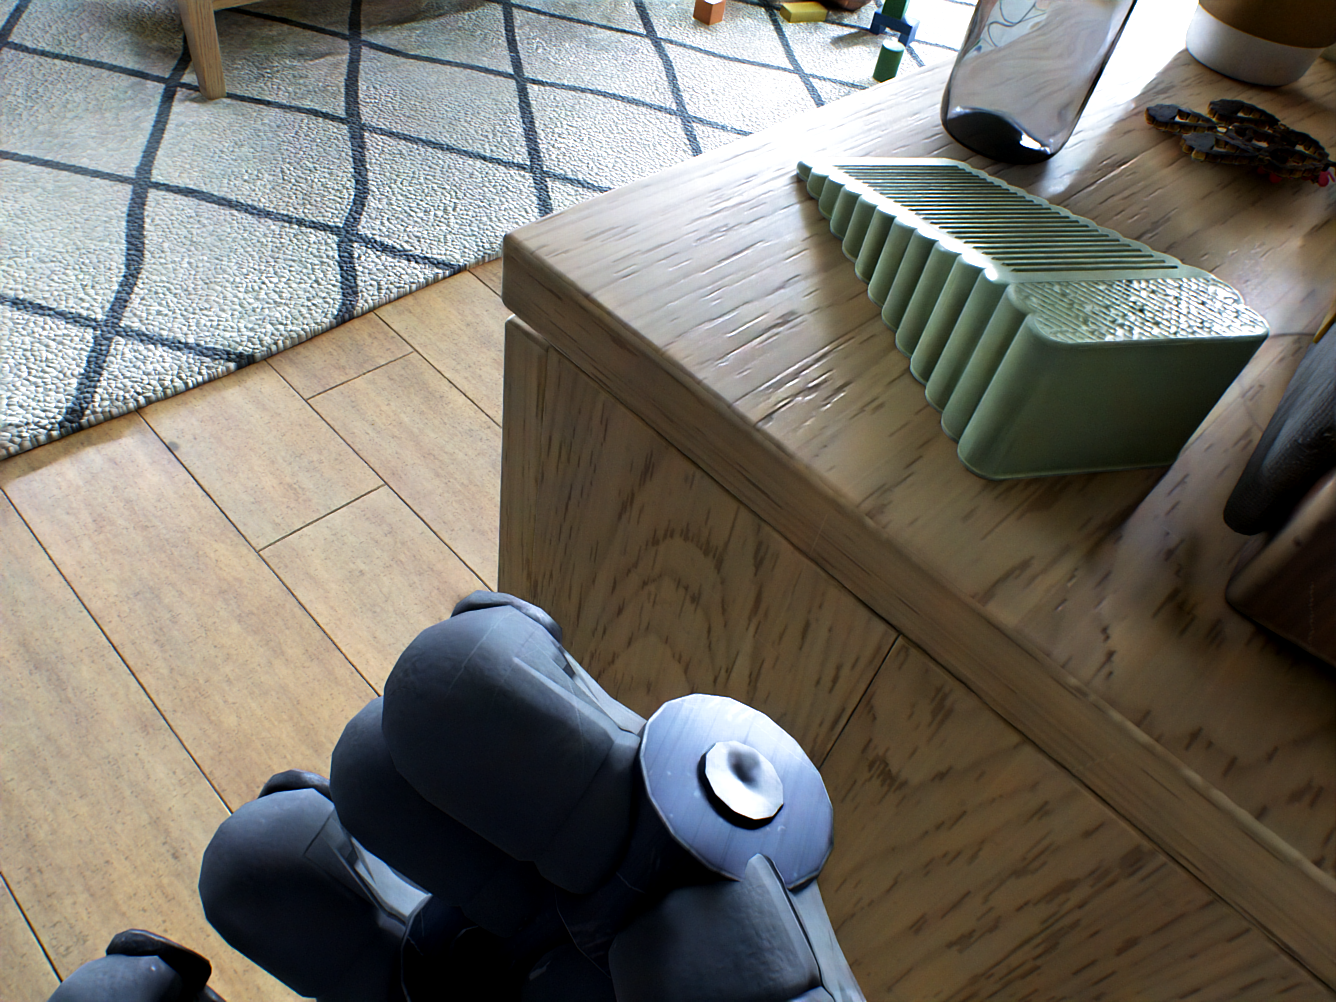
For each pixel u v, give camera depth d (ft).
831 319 0.739
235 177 4.152
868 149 0.922
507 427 0.911
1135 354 0.580
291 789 0.280
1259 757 0.531
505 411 0.898
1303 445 0.528
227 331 3.526
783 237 0.804
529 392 0.850
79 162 4.070
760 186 0.851
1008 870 0.674
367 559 2.995
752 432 0.652
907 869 0.765
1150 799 0.551
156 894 2.292
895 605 0.629
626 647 0.937
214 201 4.022
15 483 3.006
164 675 2.656
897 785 0.722
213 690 2.646
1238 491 0.575
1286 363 0.782
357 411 3.398
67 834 2.353
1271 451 0.553
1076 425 0.622
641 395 0.723
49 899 2.255
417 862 0.241
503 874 0.240
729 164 0.869
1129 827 0.574
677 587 0.816
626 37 5.551
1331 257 0.906
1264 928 0.535
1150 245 0.875
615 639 0.946
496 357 3.678
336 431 3.326
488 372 3.618
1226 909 0.550
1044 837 0.631
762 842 0.196
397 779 0.238
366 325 3.698
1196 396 0.626
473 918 0.248
